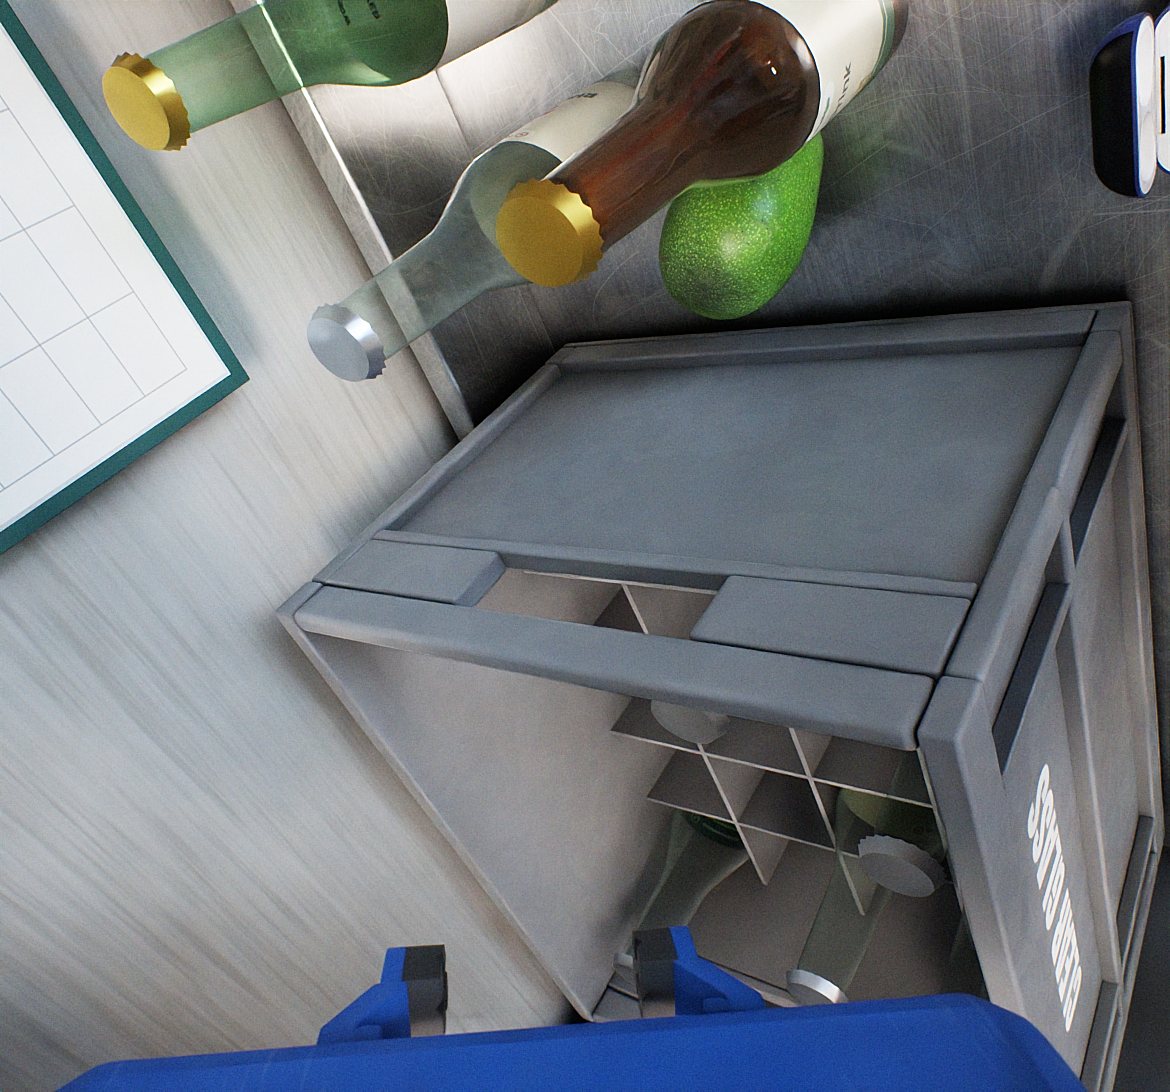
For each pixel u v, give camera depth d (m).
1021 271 0.427
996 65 0.378
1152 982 0.597
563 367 0.567
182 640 0.458
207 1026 0.486
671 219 0.425
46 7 0.389
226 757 0.482
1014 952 0.316
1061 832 0.401
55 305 0.376
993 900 0.296
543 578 0.568
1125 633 0.489
